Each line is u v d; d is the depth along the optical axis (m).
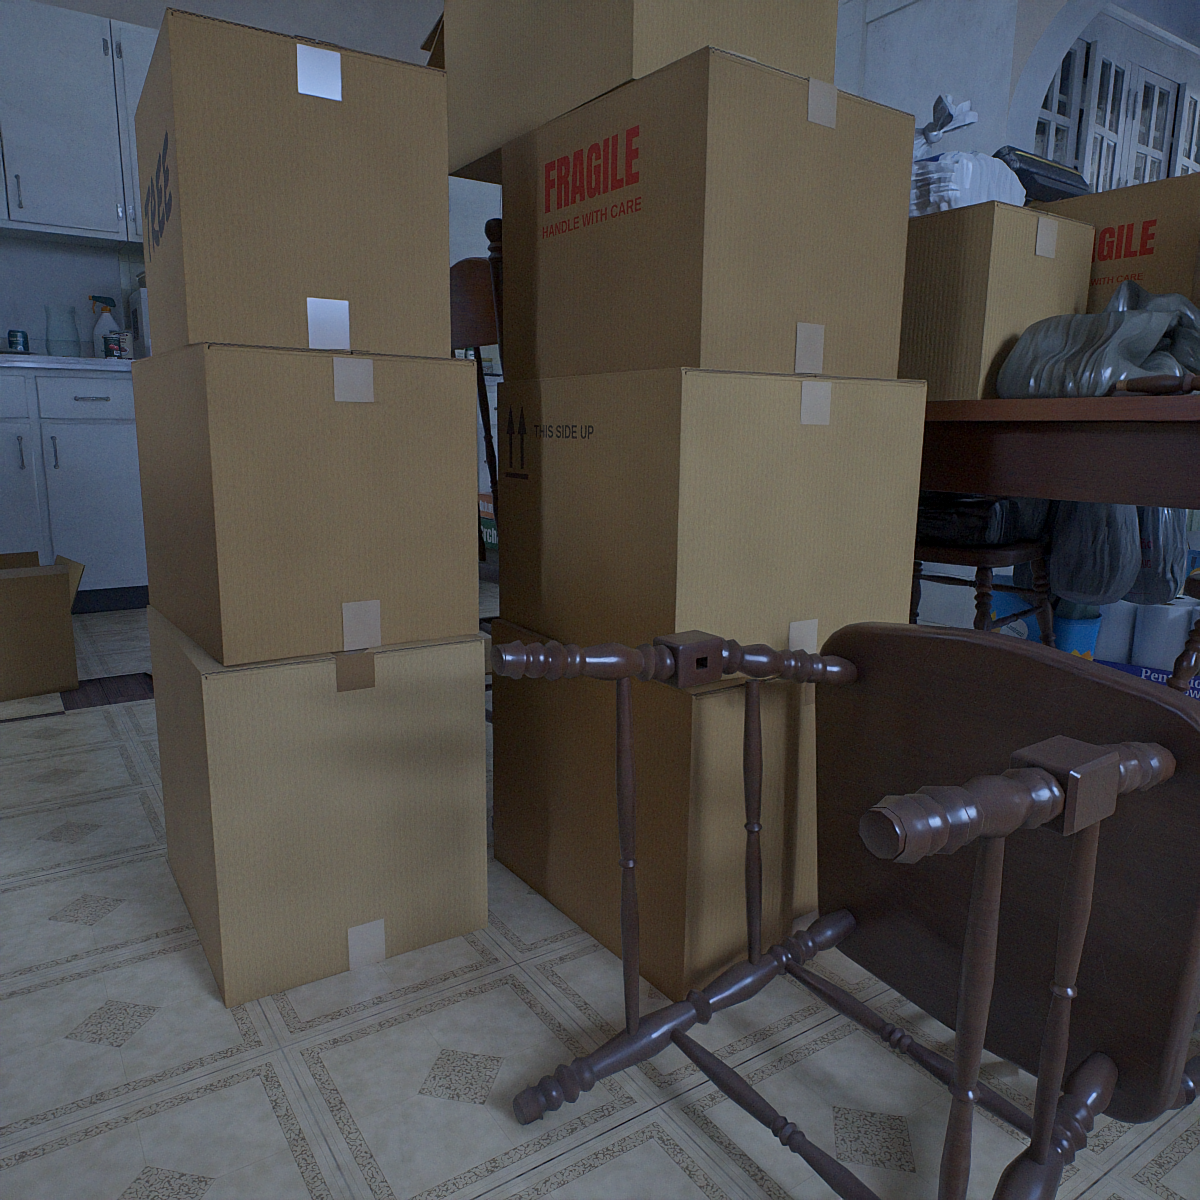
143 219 1.297
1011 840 0.883
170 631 1.220
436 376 1.136
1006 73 2.892
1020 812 0.538
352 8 4.021
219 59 0.979
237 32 0.983
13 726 2.106
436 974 1.172
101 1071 0.989
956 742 0.921
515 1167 0.867
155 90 1.074
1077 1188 0.851
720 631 1.069
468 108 1.362
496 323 1.423
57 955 1.203
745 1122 0.927
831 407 1.103
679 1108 0.945
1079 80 3.189
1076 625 2.165
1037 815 0.564
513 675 0.827
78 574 2.391
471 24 1.330
